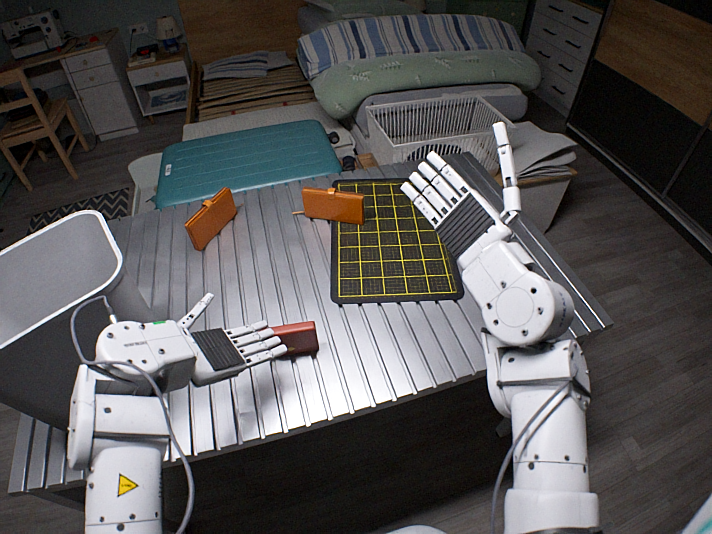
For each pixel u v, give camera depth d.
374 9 2.481
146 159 2.102
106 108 2.663
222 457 1.351
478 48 1.999
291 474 1.320
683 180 2.083
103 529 0.308
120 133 2.887
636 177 2.389
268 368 0.731
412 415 1.469
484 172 1.163
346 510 1.244
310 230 0.985
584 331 0.787
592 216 2.263
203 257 0.934
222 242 0.955
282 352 0.636
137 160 2.085
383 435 1.418
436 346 0.766
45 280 0.593
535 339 0.384
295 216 1.038
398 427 1.438
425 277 0.881
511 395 0.410
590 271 1.965
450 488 1.291
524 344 0.392
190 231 0.889
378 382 0.715
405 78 1.736
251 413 0.671
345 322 0.816
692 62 1.784
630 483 1.271
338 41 1.872
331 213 0.983
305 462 1.349
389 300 0.837
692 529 0.163
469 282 0.443
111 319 0.432
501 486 1.290
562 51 2.897
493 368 0.428
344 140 1.993
